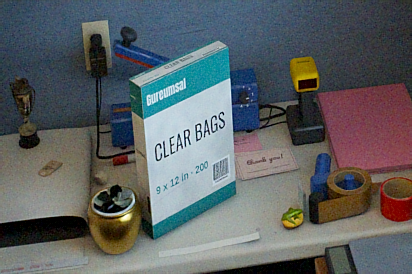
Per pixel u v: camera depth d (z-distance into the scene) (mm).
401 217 2707
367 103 3134
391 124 3041
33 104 2875
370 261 2502
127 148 3019
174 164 2665
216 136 2729
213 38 3117
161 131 2610
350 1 3142
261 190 2839
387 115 3079
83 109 3134
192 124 2667
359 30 3180
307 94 2946
